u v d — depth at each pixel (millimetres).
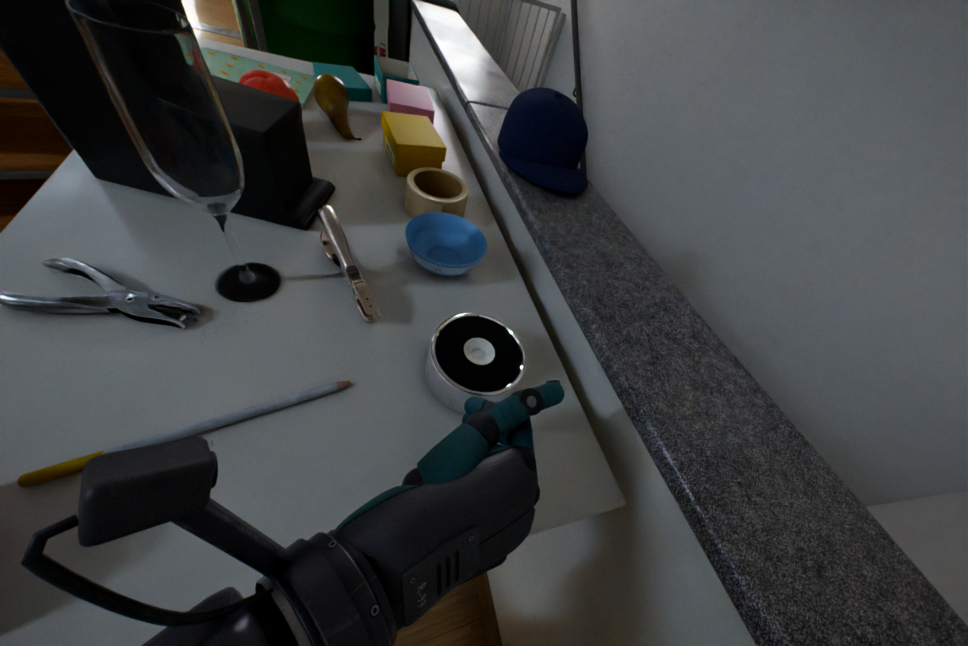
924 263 858
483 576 788
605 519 380
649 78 1562
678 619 300
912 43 863
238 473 251
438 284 427
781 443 320
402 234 472
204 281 347
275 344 322
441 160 568
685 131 1409
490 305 426
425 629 770
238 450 260
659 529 311
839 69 982
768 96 1139
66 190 377
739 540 251
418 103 640
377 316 371
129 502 90
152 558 215
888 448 932
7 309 286
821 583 247
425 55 1076
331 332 344
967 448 818
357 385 315
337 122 583
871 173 932
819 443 1063
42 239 334
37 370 264
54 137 1101
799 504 283
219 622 111
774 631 222
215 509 109
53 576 86
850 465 1003
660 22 1501
